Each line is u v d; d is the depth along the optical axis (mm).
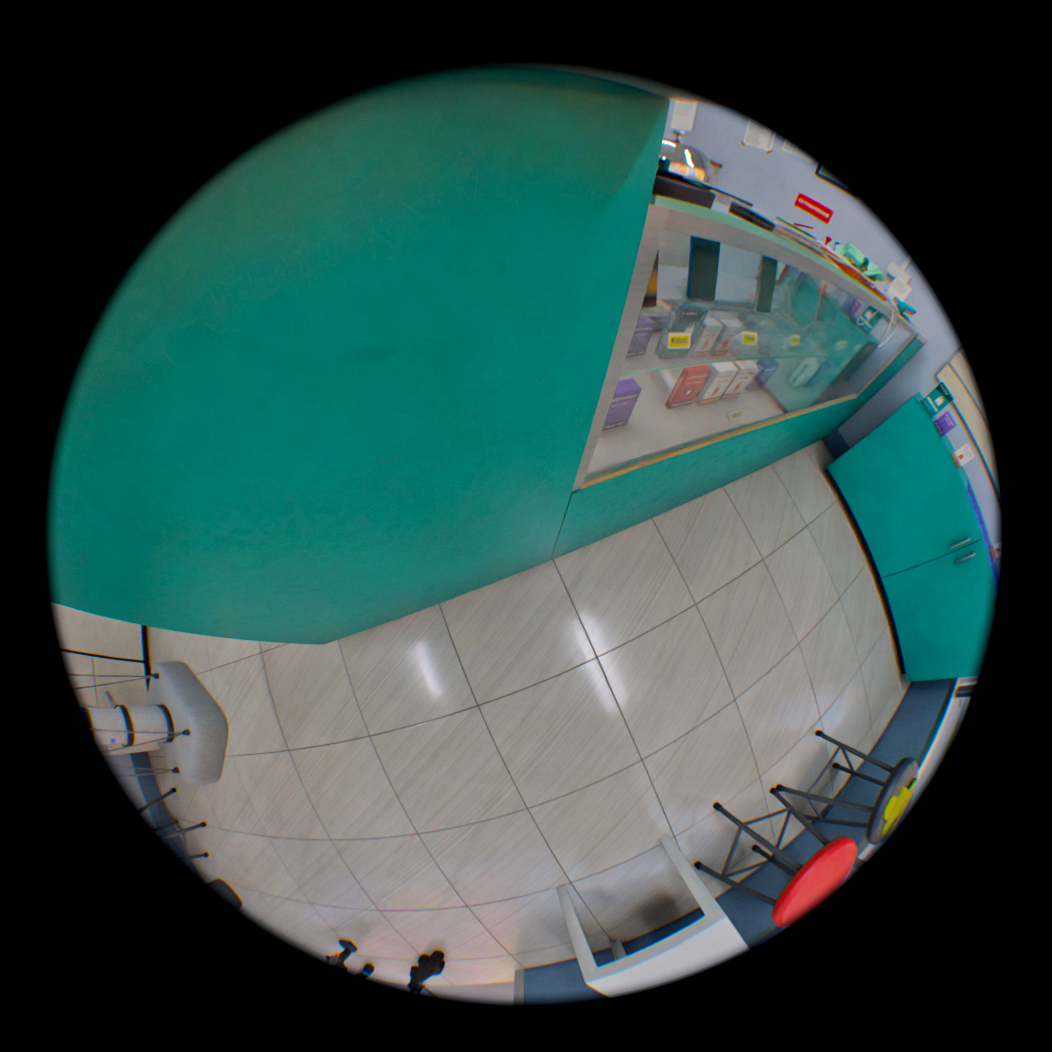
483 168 74
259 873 440
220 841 461
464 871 604
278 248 70
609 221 116
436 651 894
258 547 264
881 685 739
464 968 347
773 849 358
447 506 375
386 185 67
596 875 594
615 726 809
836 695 767
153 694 565
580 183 90
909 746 407
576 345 213
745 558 997
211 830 475
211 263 53
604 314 189
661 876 567
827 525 1049
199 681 771
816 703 771
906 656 687
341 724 791
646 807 696
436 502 355
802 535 1030
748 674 844
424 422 231
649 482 608
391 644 897
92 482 71
